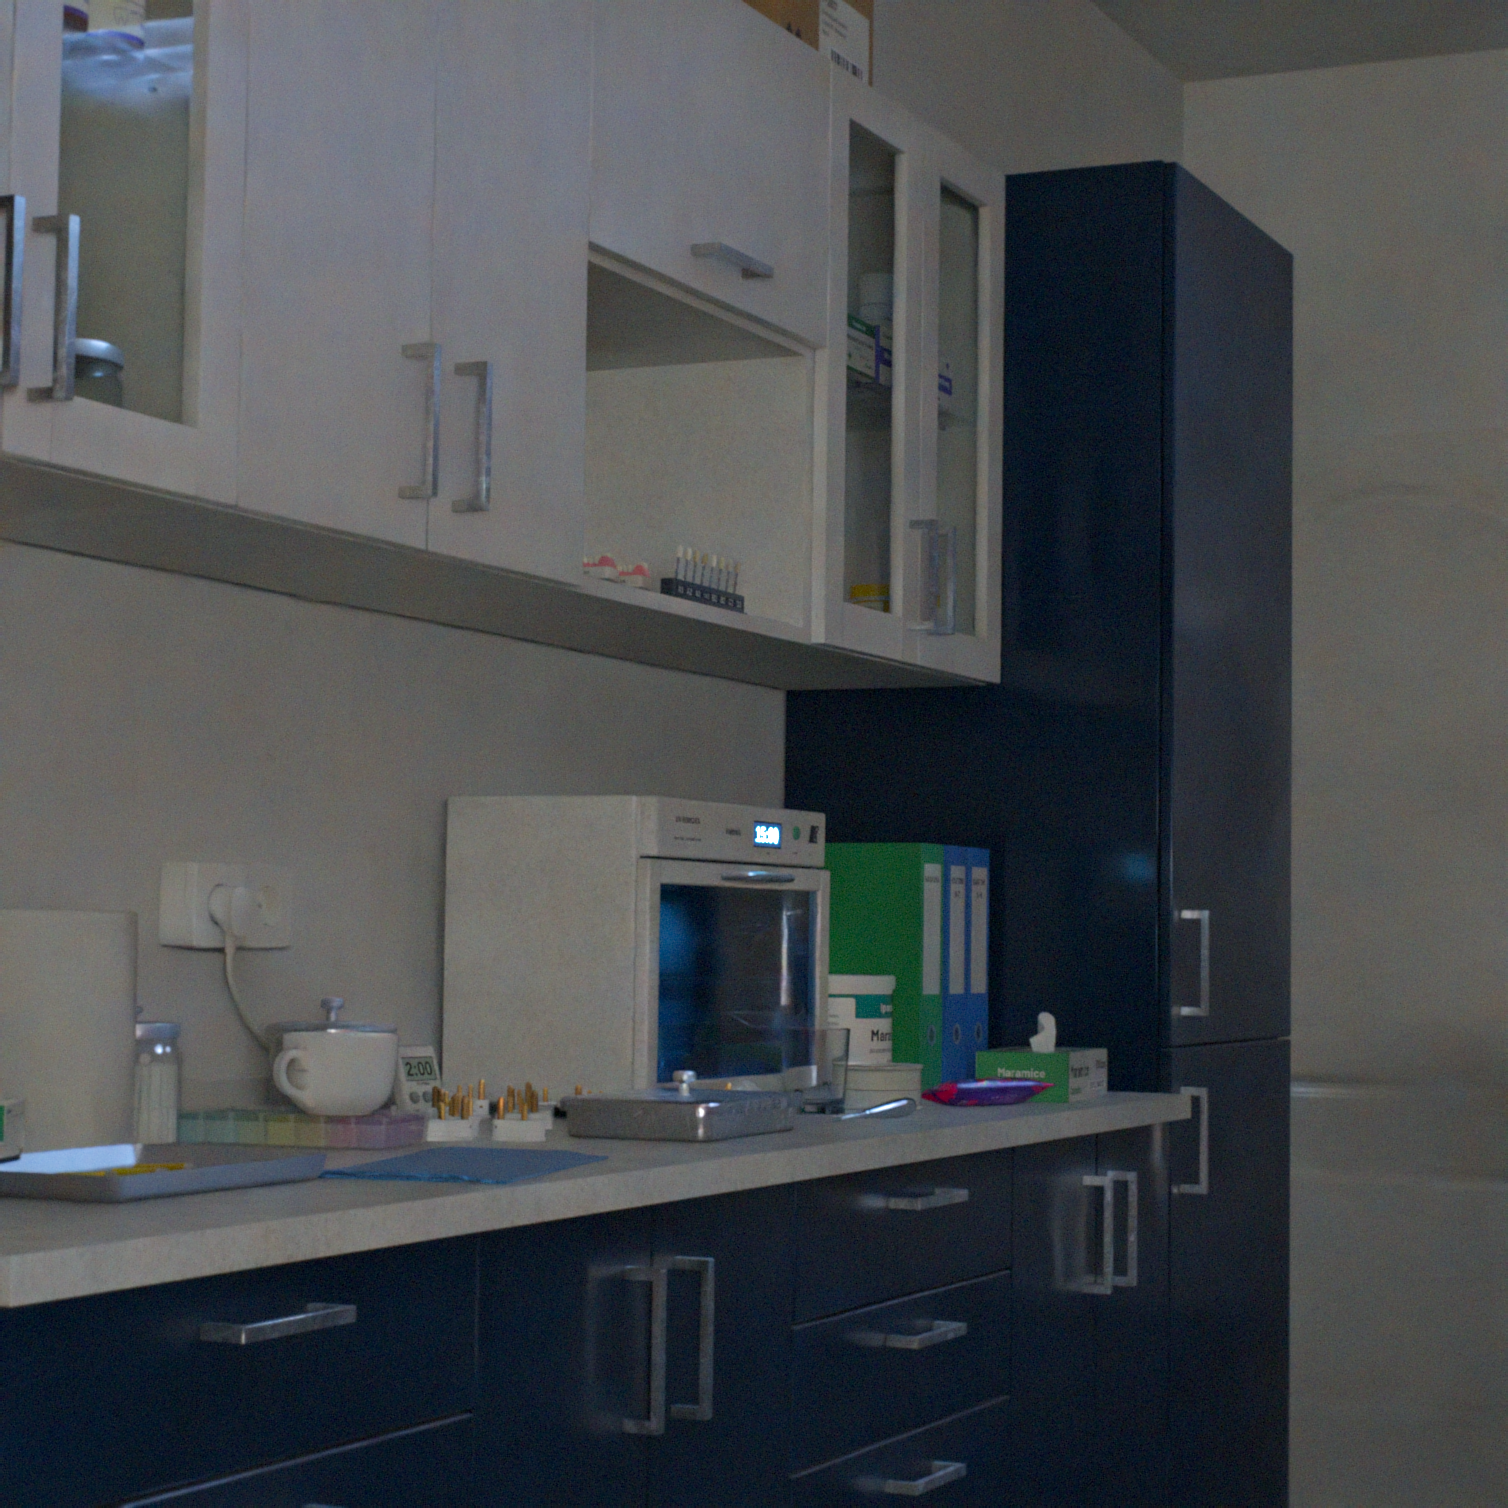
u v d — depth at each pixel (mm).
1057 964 4083
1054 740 4105
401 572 2943
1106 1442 3748
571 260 3042
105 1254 1902
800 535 3600
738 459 3640
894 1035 3881
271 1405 2112
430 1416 2303
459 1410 2343
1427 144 5873
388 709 3347
